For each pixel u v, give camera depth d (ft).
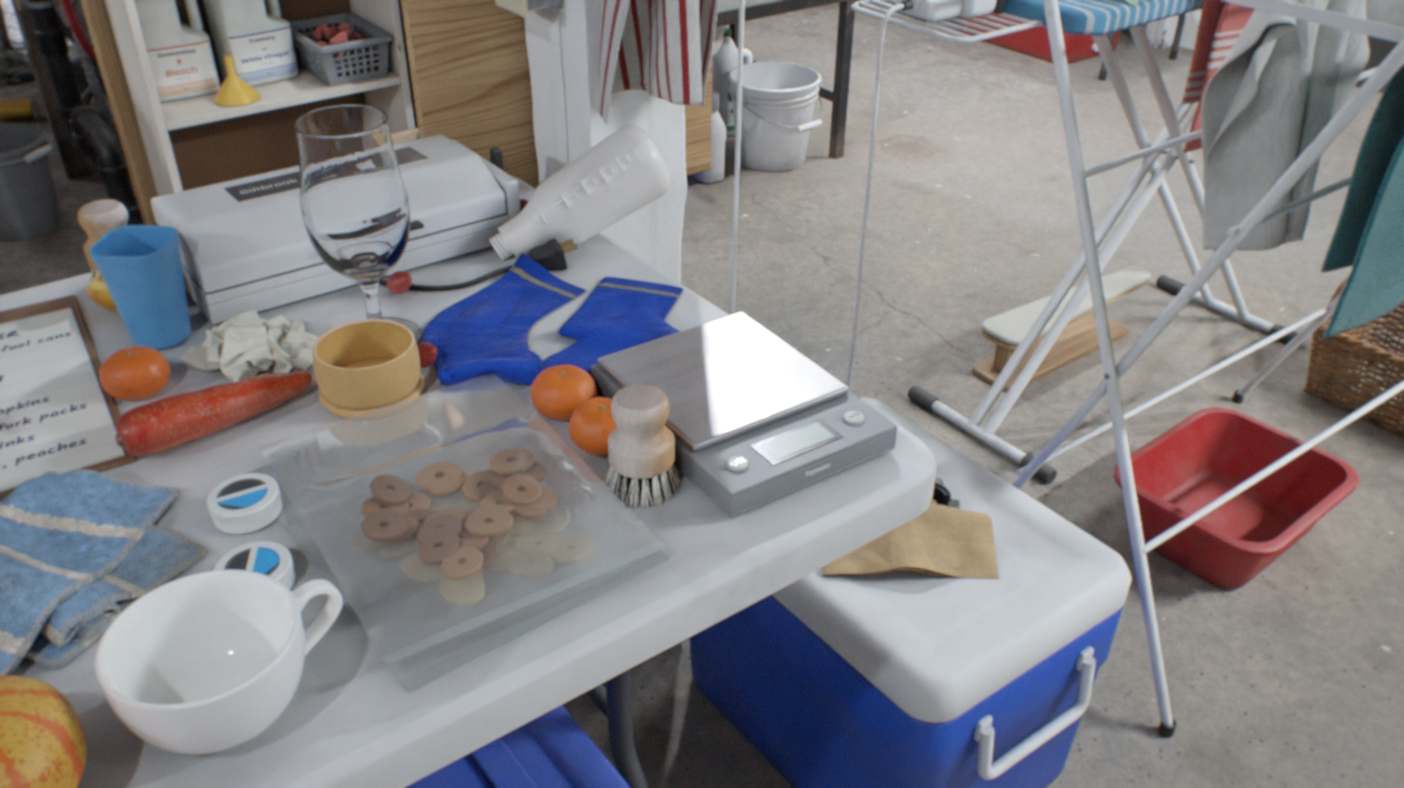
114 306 3.526
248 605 2.324
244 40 8.845
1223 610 6.070
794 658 4.624
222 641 2.339
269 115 9.699
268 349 3.273
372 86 9.195
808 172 11.049
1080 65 13.884
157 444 2.916
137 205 9.740
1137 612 6.055
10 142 9.903
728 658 5.159
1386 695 5.585
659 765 5.217
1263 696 5.576
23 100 12.018
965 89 13.119
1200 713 5.485
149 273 3.253
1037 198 10.557
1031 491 6.914
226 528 2.710
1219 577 6.137
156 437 2.905
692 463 2.844
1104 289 8.227
